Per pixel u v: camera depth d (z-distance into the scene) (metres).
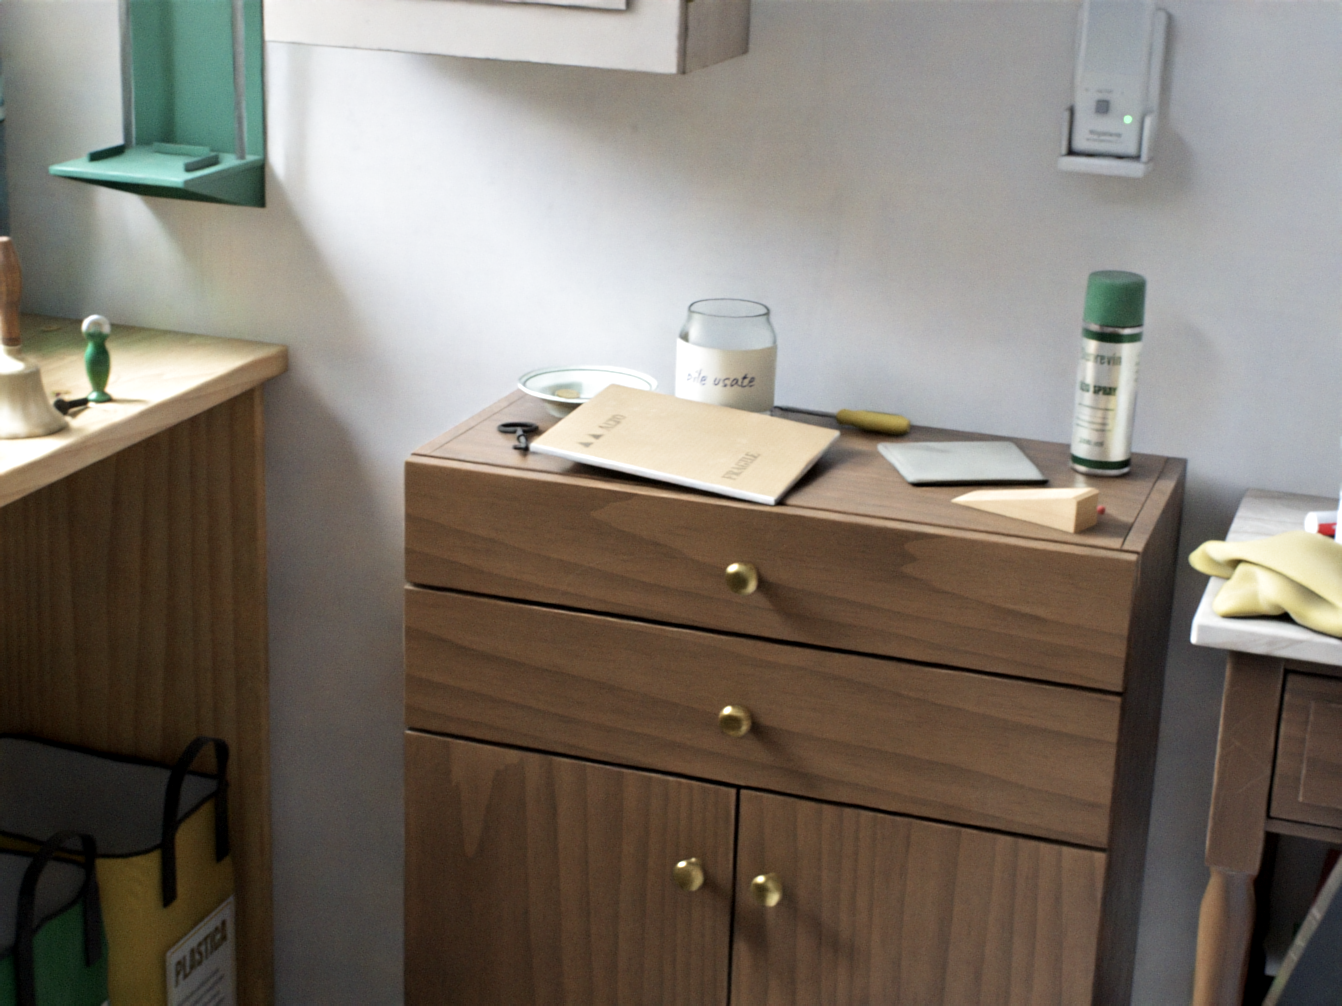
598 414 1.977
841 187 2.056
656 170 2.108
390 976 2.447
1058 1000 1.871
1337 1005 0.550
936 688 1.832
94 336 2.041
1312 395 1.973
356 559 2.321
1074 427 1.956
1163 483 1.935
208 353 2.233
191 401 2.115
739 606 1.868
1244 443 2.003
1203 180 1.954
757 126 2.066
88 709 2.439
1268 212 1.944
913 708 1.843
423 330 2.228
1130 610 1.764
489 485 1.911
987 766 1.836
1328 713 1.692
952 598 1.807
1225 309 1.977
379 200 2.206
